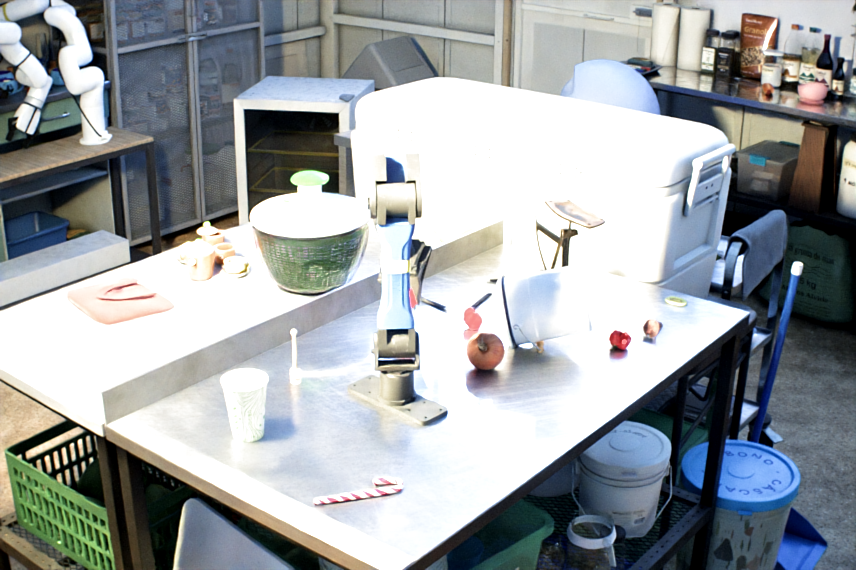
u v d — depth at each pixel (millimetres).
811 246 4553
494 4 5817
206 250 2603
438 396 2120
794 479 2779
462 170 2931
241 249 2822
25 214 5032
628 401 2109
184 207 5543
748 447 2941
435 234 2848
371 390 2116
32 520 2564
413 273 2308
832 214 4508
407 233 1976
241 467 1874
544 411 2071
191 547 2182
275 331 2290
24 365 2204
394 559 1644
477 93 3122
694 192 2673
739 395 3085
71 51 4346
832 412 3926
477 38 5891
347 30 6500
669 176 2619
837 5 4632
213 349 2162
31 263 4479
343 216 2502
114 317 2401
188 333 2359
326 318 2406
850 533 3227
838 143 4894
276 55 6317
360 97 4639
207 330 2375
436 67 6182
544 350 2309
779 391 4077
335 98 4535
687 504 2690
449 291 2589
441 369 2224
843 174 4453
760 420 3027
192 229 5609
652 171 2606
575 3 5542
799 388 4099
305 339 2342
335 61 6587
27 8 4385
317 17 6518
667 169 2611
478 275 2681
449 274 2684
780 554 3134
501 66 5852
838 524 3273
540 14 5689
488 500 1796
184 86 5650
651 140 2694
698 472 2827
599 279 2669
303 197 2519
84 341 2313
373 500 1792
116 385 1988
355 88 4708
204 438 1960
